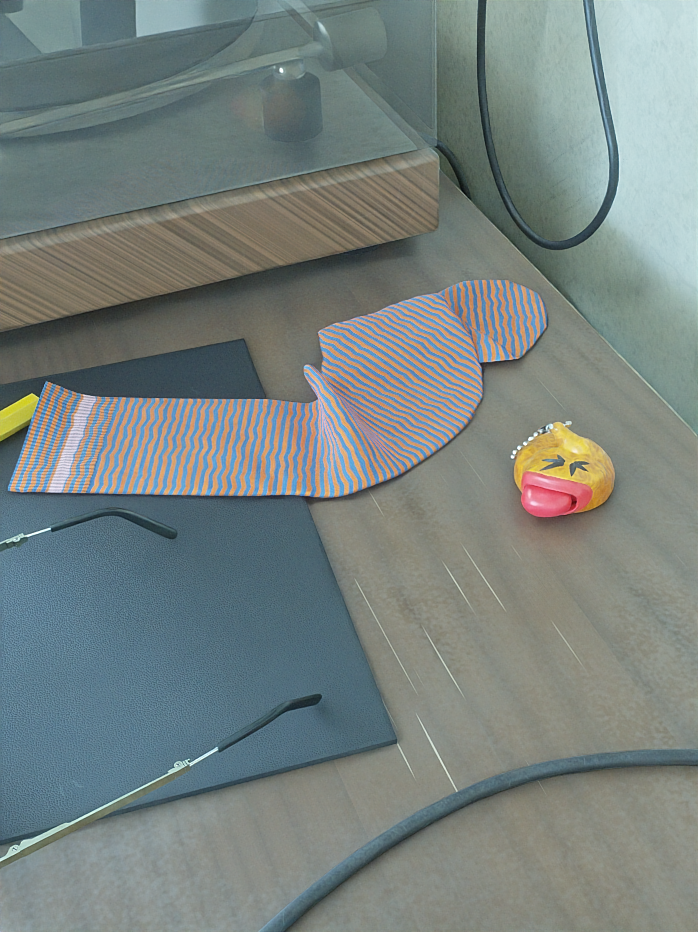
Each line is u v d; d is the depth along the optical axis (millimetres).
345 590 515
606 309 812
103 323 675
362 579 519
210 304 685
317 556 526
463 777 442
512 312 662
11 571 527
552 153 826
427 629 496
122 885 415
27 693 476
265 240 667
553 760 440
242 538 537
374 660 485
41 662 488
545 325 653
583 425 591
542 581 514
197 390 620
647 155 716
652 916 399
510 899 405
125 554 532
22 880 418
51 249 626
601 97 624
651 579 512
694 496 549
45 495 564
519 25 822
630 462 569
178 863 421
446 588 513
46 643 495
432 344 631
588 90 760
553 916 400
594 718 459
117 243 637
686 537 530
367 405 605
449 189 773
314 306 679
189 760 422
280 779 445
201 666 483
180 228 645
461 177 792
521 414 599
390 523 544
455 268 703
